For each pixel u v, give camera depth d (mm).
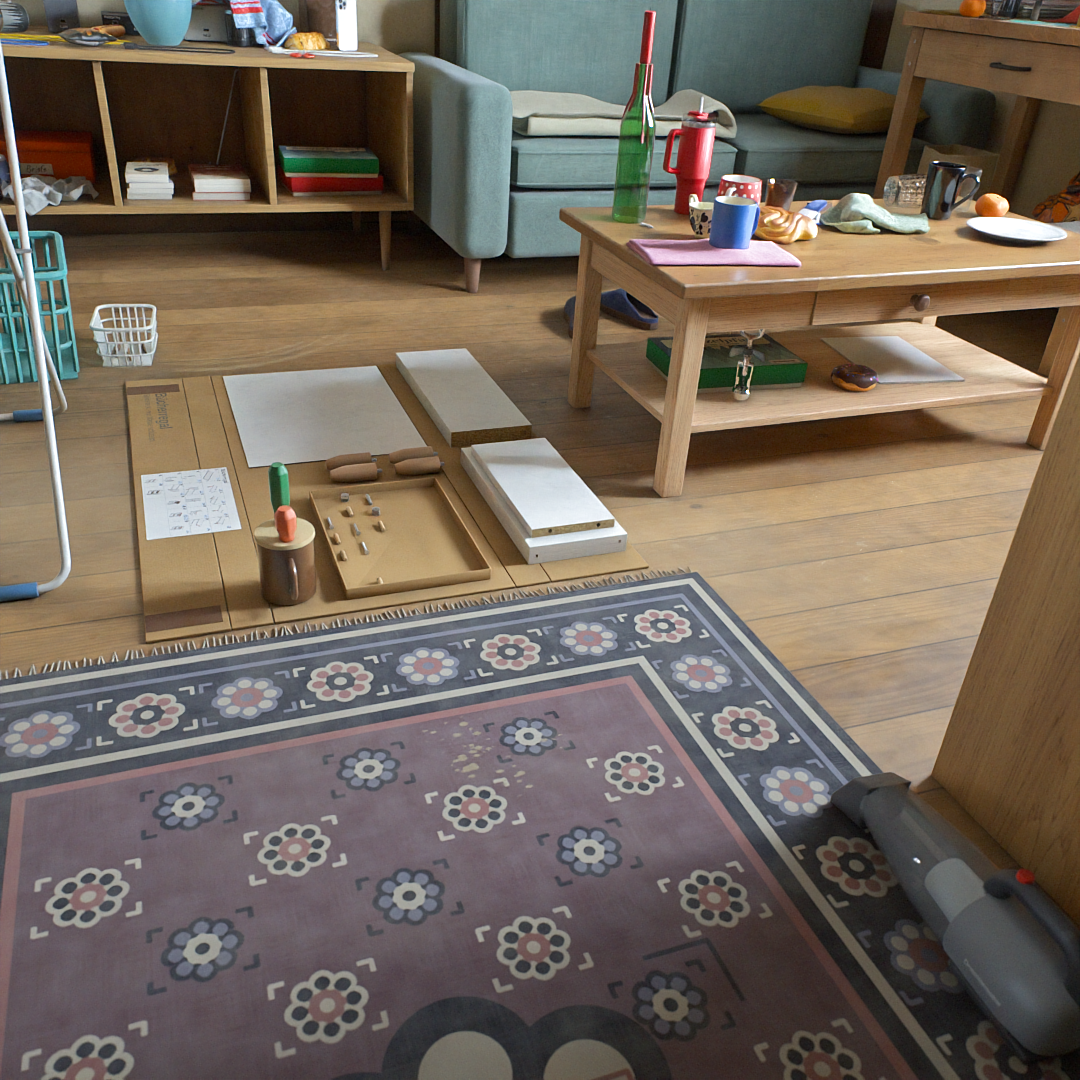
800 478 2177
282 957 1081
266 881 1164
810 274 1889
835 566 1865
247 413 2277
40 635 1548
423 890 1165
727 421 2045
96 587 1666
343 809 1265
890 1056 1027
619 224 2151
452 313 3009
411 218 3732
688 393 1951
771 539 1938
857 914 1174
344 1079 971
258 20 3029
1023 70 2748
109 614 1604
